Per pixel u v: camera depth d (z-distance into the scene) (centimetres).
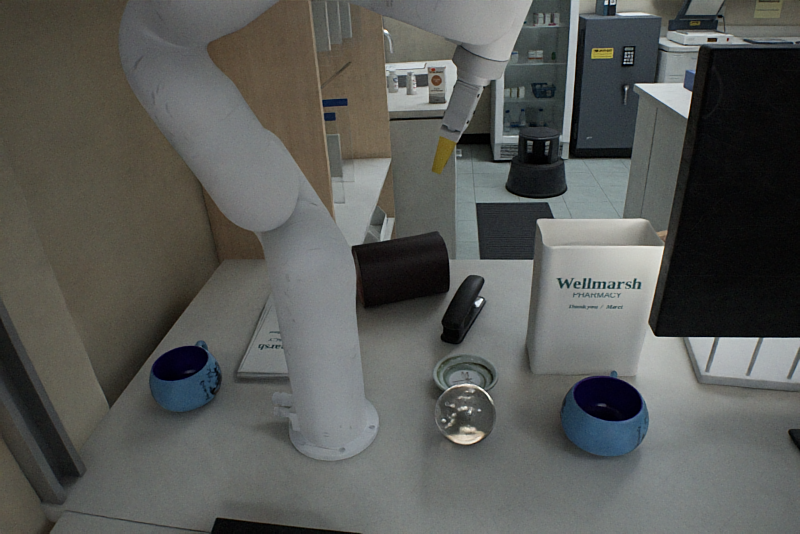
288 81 116.3
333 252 56.8
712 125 47.1
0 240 60.4
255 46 113.6
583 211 344.6
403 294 99.1
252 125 51.0
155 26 46.5
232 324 99.6
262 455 71.0
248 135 50.4
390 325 95.0
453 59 74.7
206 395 78.3
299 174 66.3
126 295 102.3
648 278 69.2
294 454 70.7
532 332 80.8
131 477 68.9
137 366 105.8
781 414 67.3
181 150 50.2
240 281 113.7
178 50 49.1
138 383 86.4
